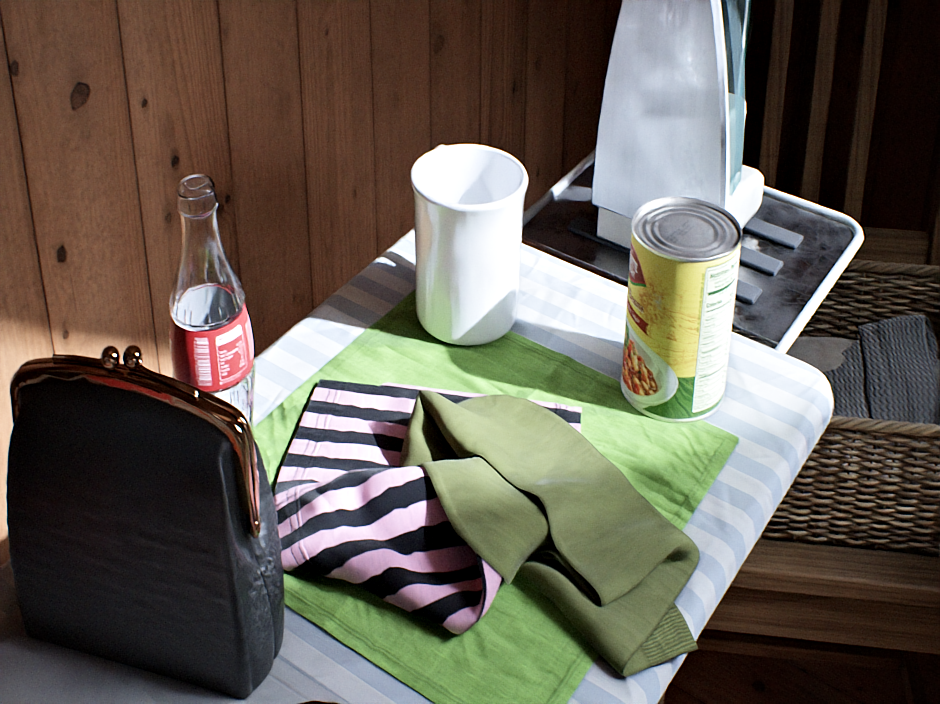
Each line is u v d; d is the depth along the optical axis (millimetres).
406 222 1514
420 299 951
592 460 841
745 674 1970
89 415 667
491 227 905
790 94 2609
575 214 1133
